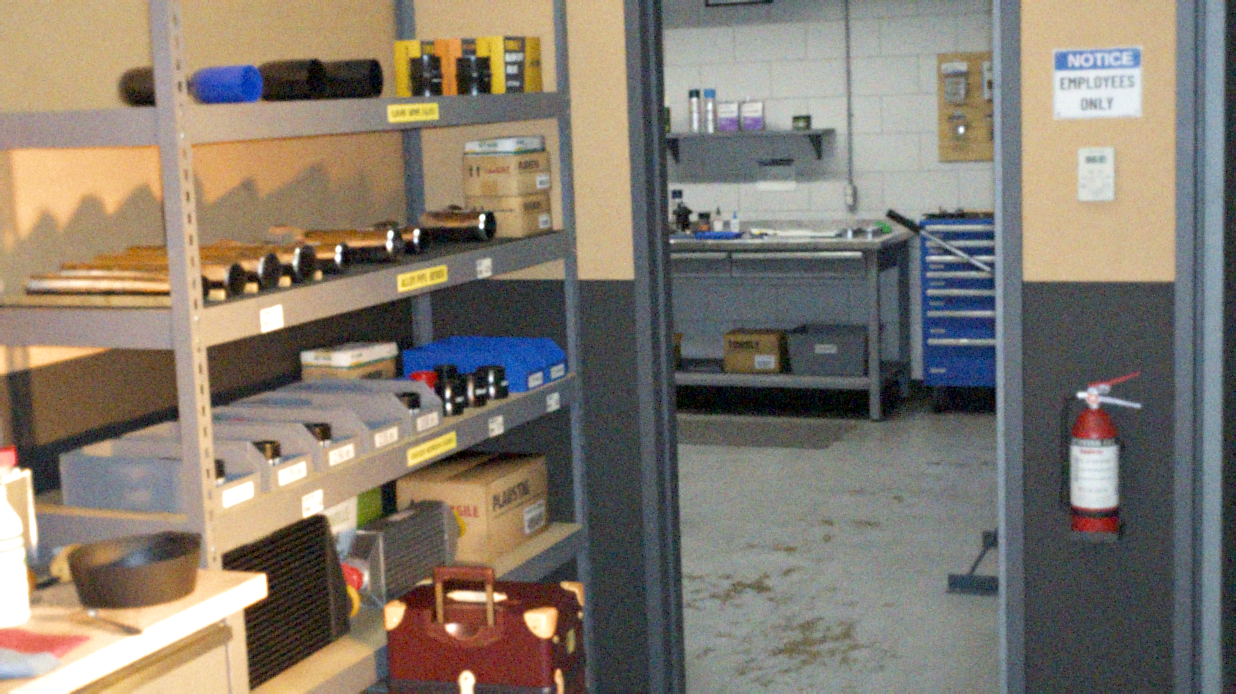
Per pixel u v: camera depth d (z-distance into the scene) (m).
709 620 5.841
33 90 3.519
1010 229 4.312
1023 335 4.349
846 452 8.396
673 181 10.111
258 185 4.242
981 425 8.915
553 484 4.883
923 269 9.173
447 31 4.806
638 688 4.876
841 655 5.432
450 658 3.690
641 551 4.814
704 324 10.166
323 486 3.600
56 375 3.595
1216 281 4.314
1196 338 4.250
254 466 3.422
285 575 3.686
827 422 9.153
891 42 9.539
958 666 5.288
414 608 3.707
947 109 9.468
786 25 9.739
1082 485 4.232
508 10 4.731
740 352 9.590
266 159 4.271
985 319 9.091
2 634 2.778
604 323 4.758
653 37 4.648
